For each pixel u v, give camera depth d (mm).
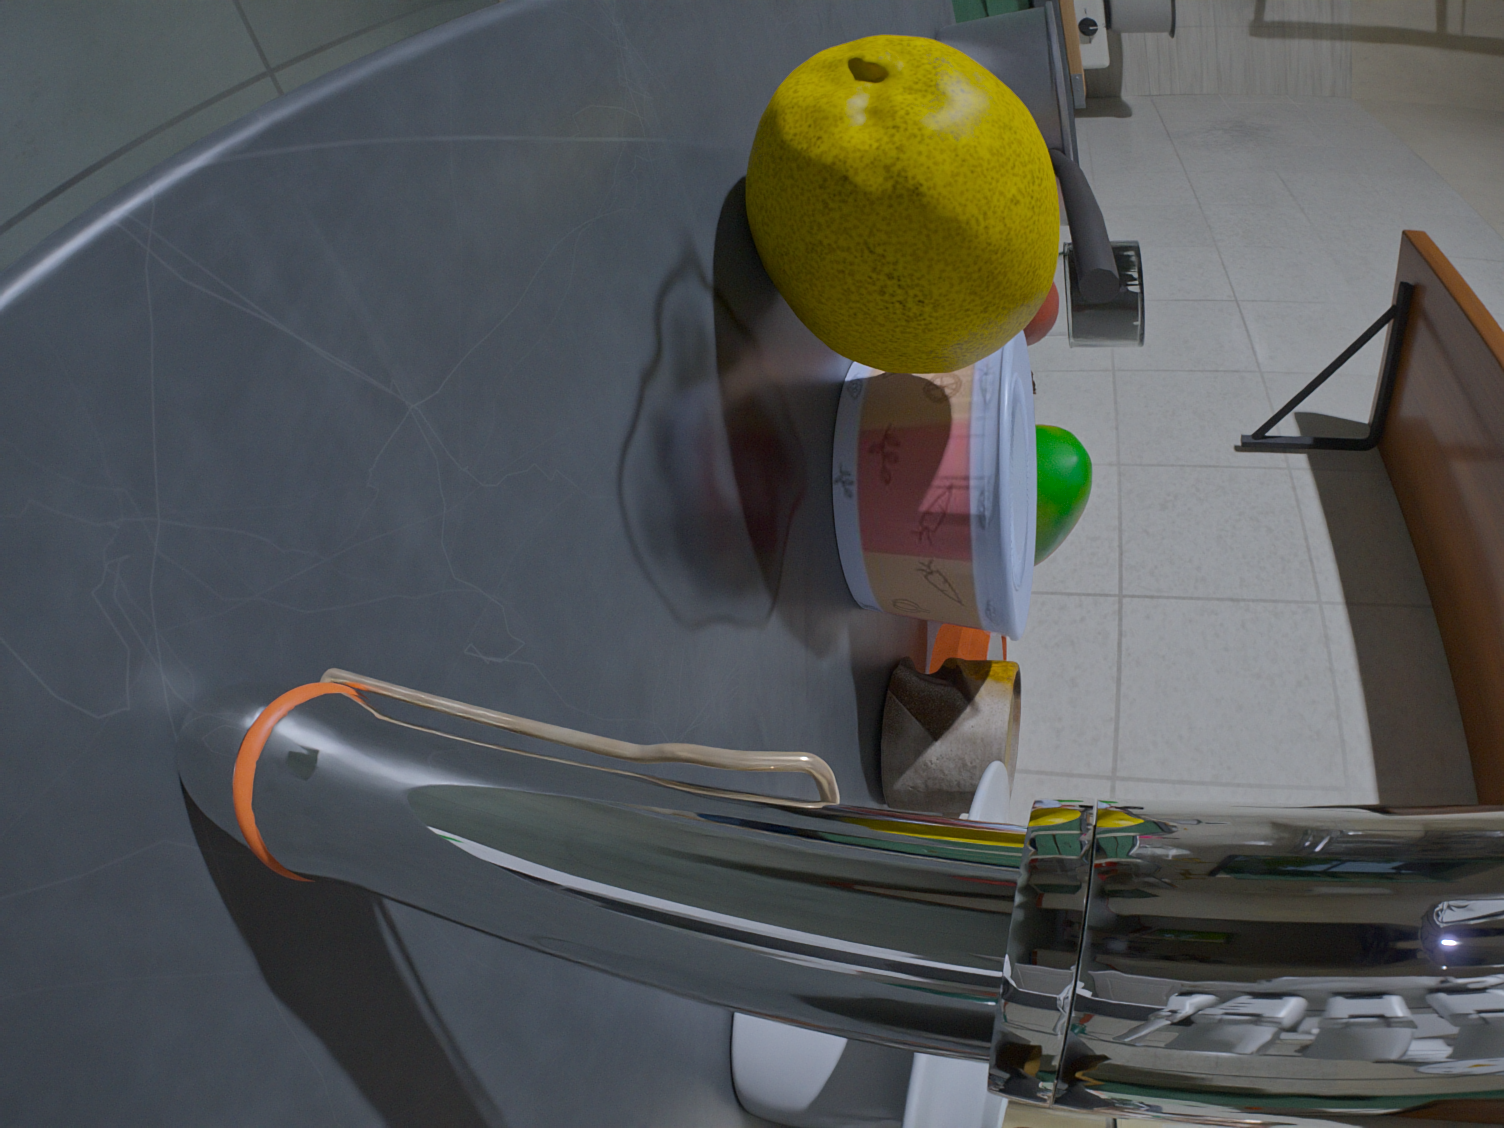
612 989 139
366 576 89
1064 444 376
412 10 933
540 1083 117
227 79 696
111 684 59
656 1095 153
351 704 60
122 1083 54
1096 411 687
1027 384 287
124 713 60
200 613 68
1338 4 1047
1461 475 388
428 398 97
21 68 467
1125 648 506
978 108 134
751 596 191
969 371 230
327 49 817
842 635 259
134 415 60
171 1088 59
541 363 118
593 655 134
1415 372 454
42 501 52
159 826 63
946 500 226
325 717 58
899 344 171
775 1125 223
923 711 304
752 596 192
